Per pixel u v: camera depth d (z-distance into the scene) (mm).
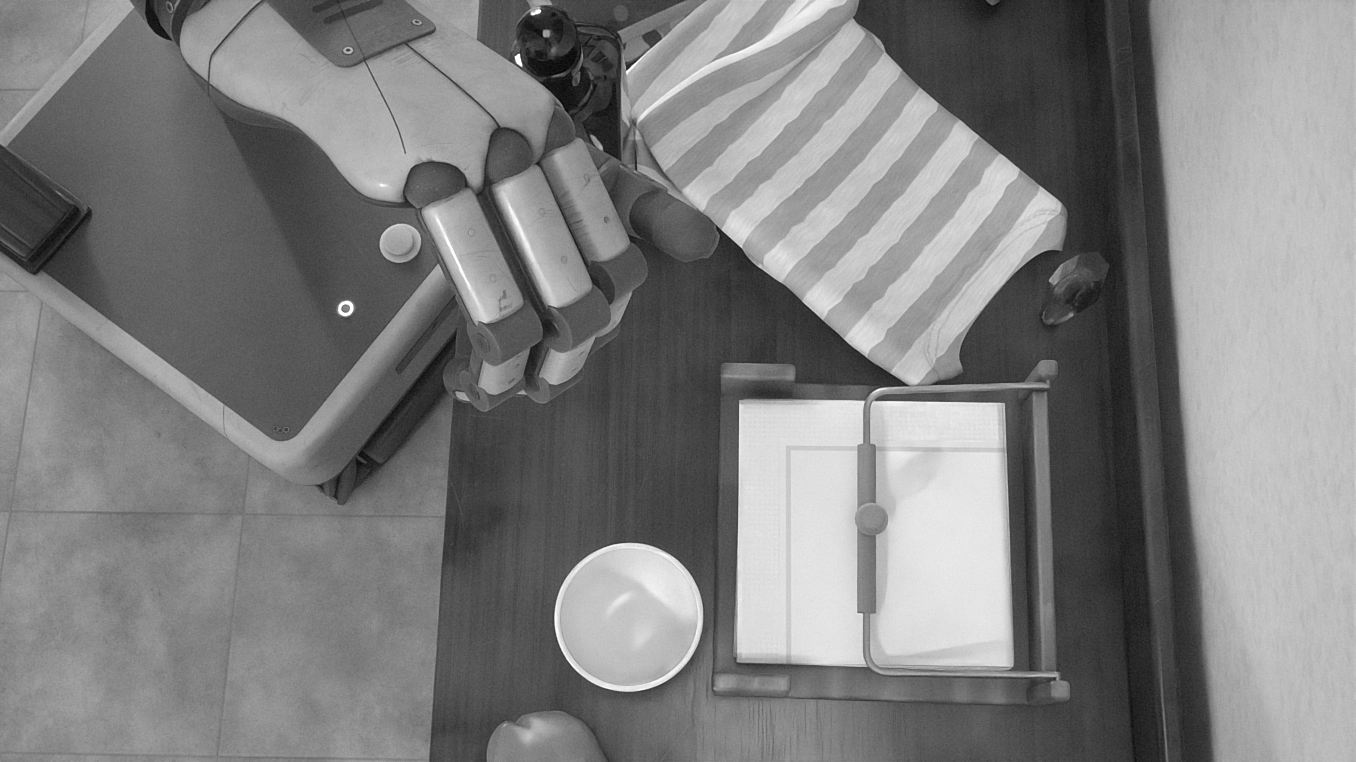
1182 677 804
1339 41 605
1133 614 790
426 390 1645
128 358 1507
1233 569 725
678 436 846
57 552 1712
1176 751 740
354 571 1696
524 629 816
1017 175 871
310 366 1493
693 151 861
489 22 926
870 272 853
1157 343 858
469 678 810
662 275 874
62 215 1526
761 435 805
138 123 1577
